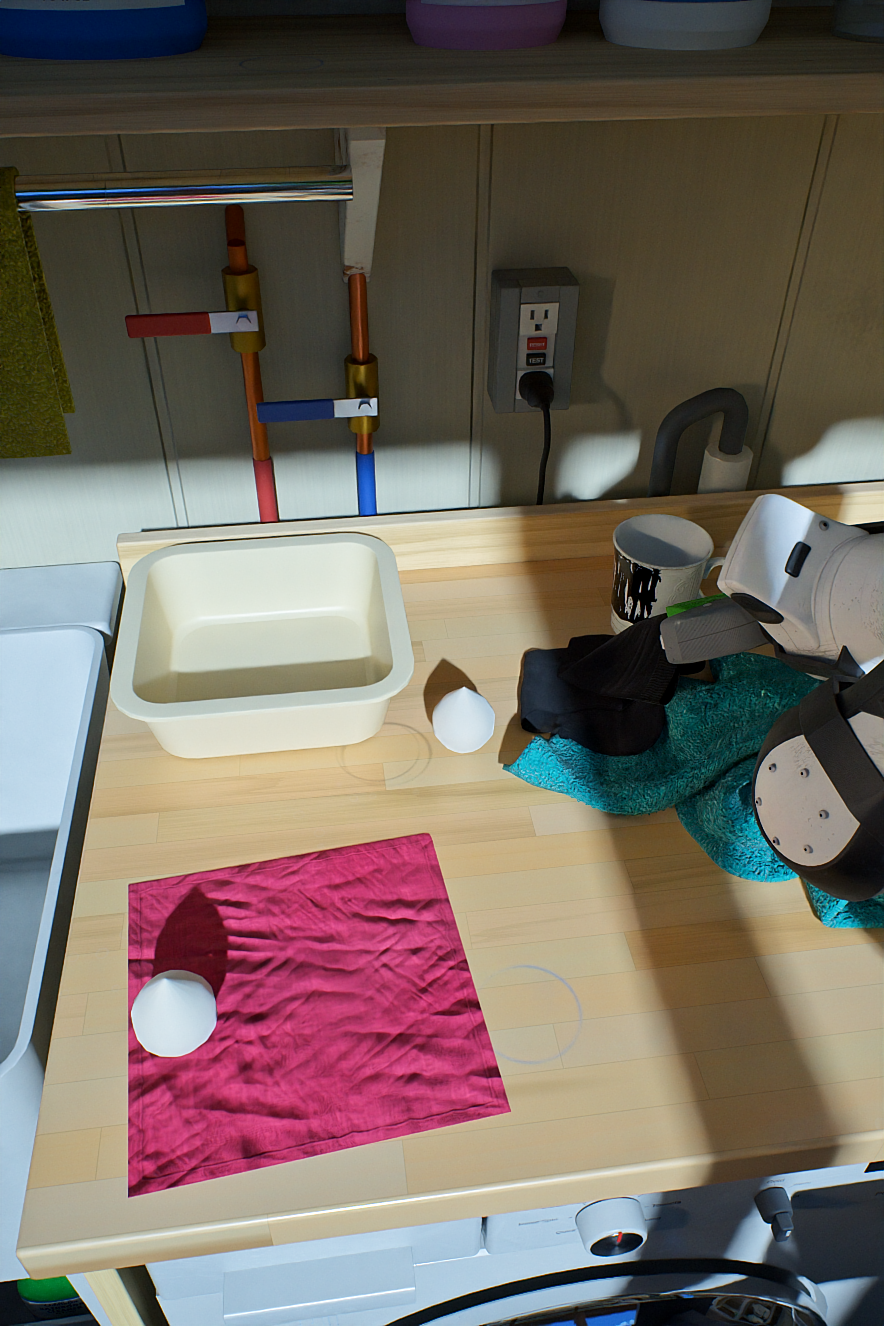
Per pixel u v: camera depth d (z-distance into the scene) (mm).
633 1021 619
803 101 623
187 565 886
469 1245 677
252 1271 652
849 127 896
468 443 1044
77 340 925
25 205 658
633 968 647
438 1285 725
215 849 720
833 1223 750
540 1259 719
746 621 664
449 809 749
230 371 962
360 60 646
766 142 895
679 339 1002
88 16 625
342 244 853
